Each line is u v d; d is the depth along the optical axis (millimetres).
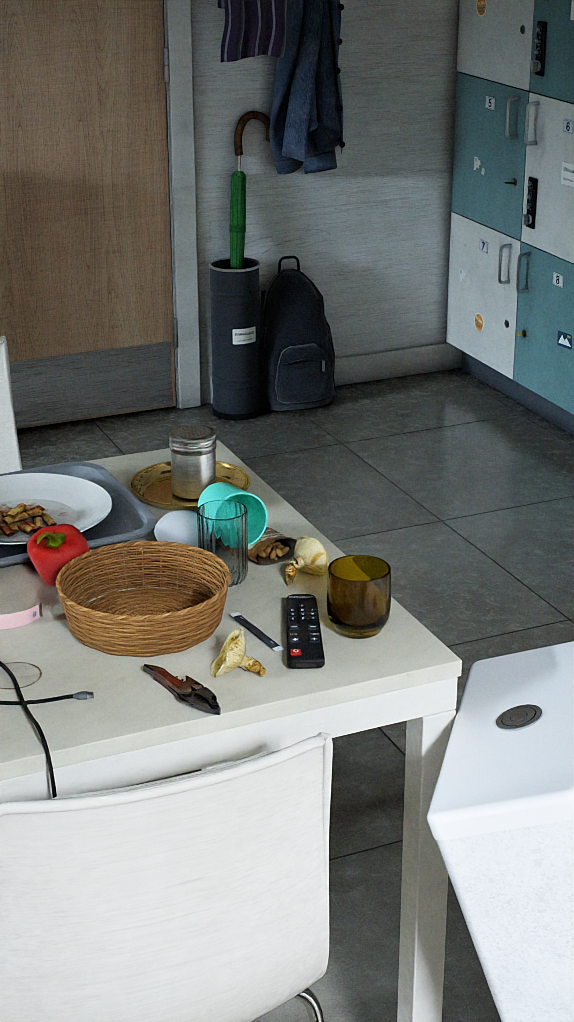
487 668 2020
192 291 4751
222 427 4735
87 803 1528
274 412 4852
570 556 3911
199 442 2318
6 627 1985
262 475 4392
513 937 1761
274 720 1836
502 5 4527
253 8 4307
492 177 4731
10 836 1534
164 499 2359
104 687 1855
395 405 4907
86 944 1610
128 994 1655
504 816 1703
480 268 4883
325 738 1630
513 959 1773
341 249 4913
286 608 2006
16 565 2155
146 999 1667
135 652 1912
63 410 4738
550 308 4555
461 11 4738
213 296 4672
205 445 2324
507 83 4570
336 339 5023
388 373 5130
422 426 4739
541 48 4369
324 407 4892
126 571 2076
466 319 5016
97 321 4678
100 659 1916
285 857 1669
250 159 4684
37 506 2263
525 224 4563
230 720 1807
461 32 4758
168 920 1628
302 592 2079
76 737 1755
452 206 4980
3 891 1565
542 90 4410
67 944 1605
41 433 4693
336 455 4527
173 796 1563
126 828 1560
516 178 4609
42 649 1939
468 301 4985
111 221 4582
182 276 4721
